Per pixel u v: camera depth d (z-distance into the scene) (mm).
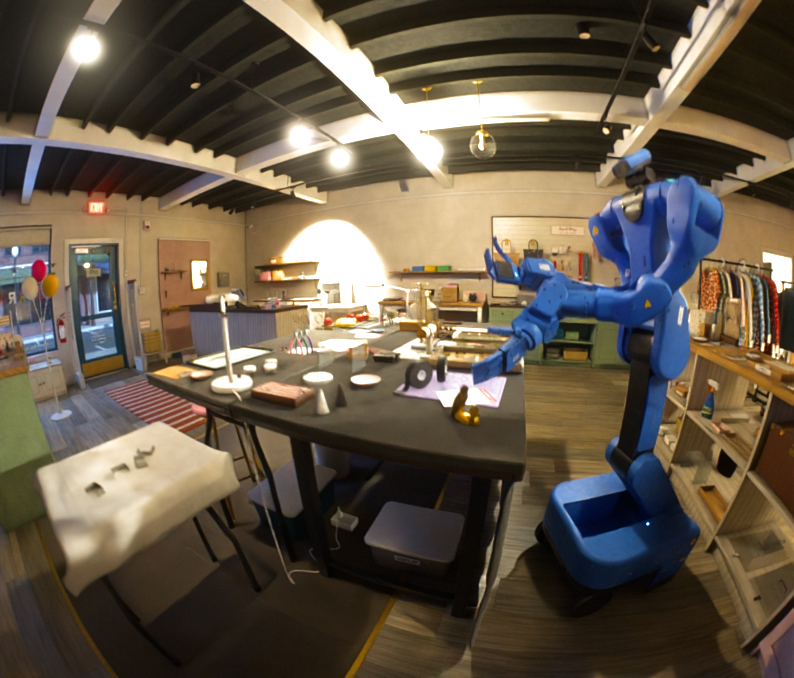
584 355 3966
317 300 5681
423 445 590
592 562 691
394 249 5138
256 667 549
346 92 2226
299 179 4384
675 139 2115
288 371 1092
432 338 1278
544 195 4112
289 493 1333
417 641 736
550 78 1808
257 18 1127
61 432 1696
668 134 1969
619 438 873
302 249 5819
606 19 905
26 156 1259
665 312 647
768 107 794
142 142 2084
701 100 1300
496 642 695
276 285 6205
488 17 1165
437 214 4772
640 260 725
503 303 4638
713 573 602
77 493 453
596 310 707
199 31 1052
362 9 1204
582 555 734
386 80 2068
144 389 3089
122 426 2103
